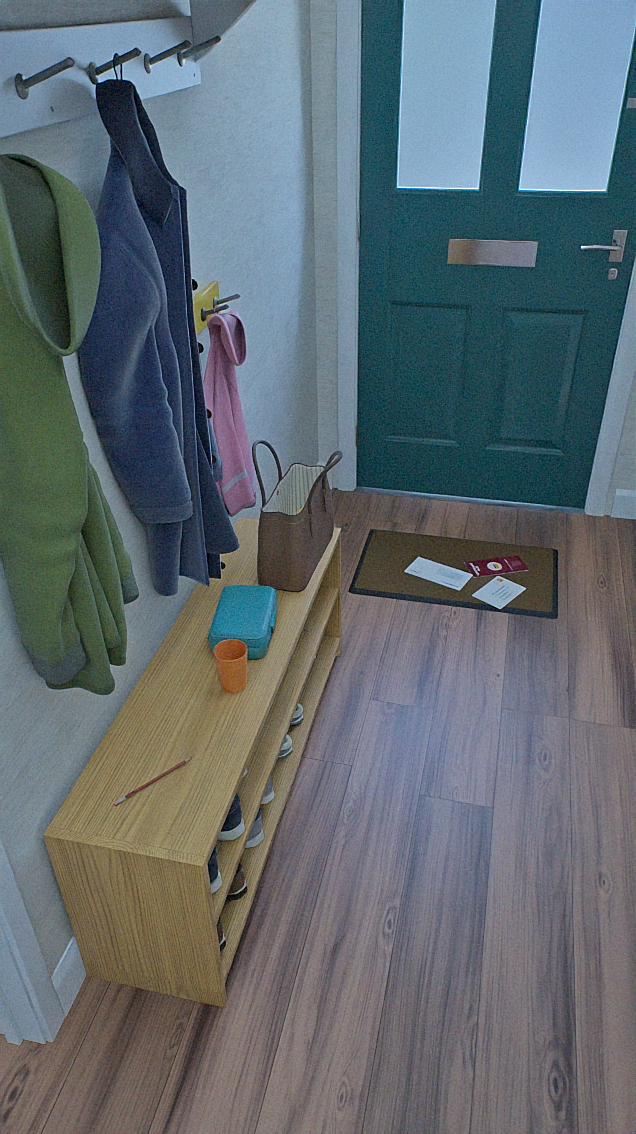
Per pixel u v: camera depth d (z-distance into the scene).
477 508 3.380
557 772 2.230
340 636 2.596
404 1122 1.555
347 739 2.340
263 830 1.999
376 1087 1.603
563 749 2.297
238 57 2.060
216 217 2.037
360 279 3.030
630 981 1.765
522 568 2.998
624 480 3.223
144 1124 1.561
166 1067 1.640
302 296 2.914
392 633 2.726
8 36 1.165
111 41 1.432
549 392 3.106
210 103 1.922
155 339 1.550
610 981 1.765
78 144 1.398
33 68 1.227
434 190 2.812
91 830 1.529
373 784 2.205
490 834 2.070
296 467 2.250
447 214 2.840
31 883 1.541
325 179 2.862
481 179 2.760
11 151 1.226
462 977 1.774
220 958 1.655
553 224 2.782
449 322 3.046
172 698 1.811
